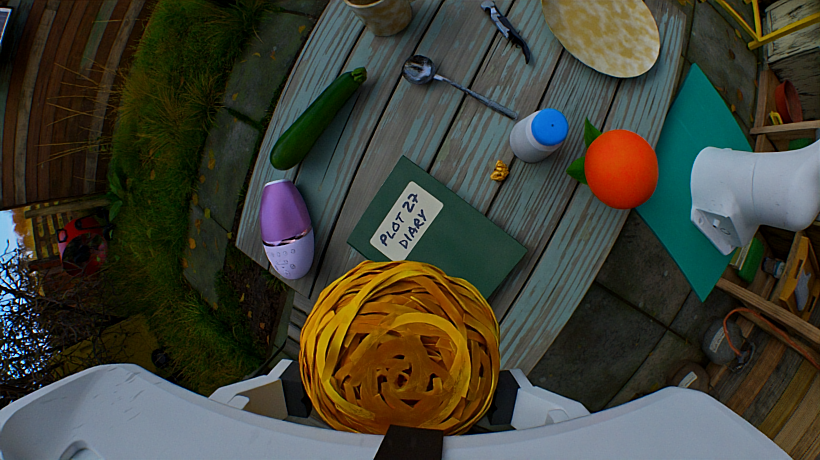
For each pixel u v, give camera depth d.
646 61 0.295
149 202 1.372
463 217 0.371
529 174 0.367
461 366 0.074
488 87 0.357
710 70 0.775
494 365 0.081
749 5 0.552
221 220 1.299
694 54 0.783
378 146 0.393
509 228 0.382
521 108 0.354
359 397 0.073
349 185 0.411
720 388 0.771
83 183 1.117
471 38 0.348
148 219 1.380
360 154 0.399
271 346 1.373
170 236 1.337
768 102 0.621
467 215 0.370
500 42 0.343
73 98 0.726
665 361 1.030
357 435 0.052
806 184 0.110
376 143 0.393
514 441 0.050
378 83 0.379
